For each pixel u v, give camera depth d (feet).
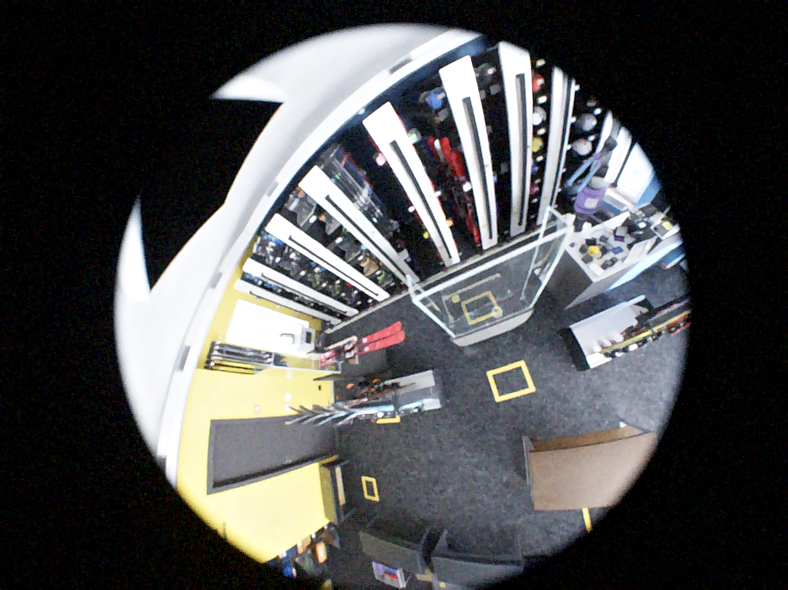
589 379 4.039
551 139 3.200
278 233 4.936
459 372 6.808
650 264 2.991
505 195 6.267
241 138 0.850
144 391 1.188
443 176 6.971
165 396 2.387
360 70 1.952
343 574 4.578
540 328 5.616
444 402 6.001
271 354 8.136
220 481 3.396
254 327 9.008
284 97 0.856
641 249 2.253
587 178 2.494
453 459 5.483
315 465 6.869
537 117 2.930
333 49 0.834
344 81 2.004
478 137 3.259
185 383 3.116
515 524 3.289
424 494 5.335
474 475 4.831
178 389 2.952
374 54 1.553
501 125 3.624
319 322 13.952
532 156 3.950
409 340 8.733
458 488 4.867
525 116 2.643
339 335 12.055
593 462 2.416
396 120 2.899
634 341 1.955
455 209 8.806
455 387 6.655
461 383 6.587
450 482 5.117
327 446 8.334
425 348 8.085
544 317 5.650
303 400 8.293
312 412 2.916
